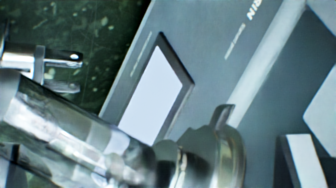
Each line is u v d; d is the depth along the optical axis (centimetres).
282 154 18.1
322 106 29.5
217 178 17.5
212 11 36.2
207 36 36.4
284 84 34.4
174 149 18.5
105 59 44.2
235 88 34.6
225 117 19.5
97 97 45.8
